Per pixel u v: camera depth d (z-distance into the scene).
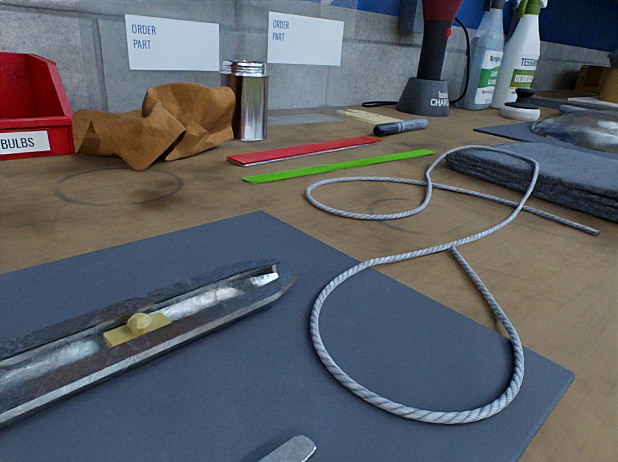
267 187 0.345
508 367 0.163
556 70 1.538
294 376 0.149
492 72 0.907
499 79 0.971
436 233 0.287
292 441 0.117
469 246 0.272
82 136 0.375
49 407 0.125
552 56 1.471
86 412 0.128
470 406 0.143
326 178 0.381
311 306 0.189
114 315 0.155
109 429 0.124
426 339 0.175
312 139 0.525
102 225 0.256
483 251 0.267
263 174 0.372
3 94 0.440
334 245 0.257
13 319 0.165
